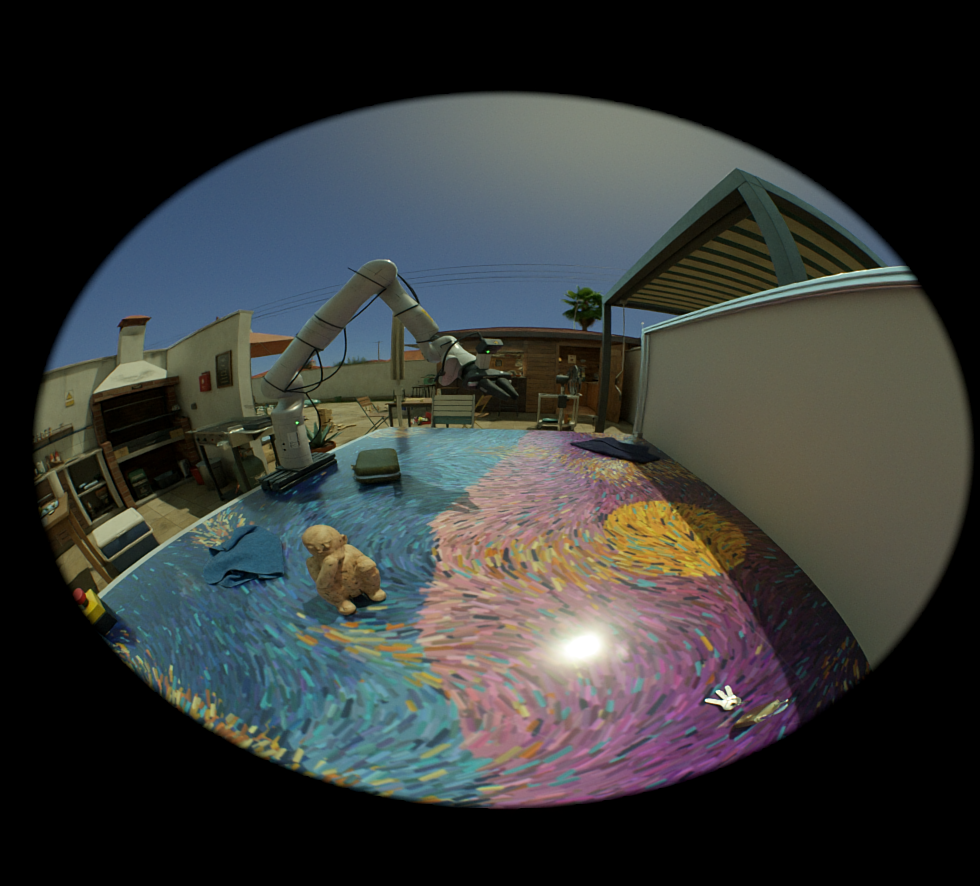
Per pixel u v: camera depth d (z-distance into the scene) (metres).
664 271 1.694
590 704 0.137
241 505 0.492
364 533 0.456
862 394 0.182
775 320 0.344
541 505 0.590
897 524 0.097
